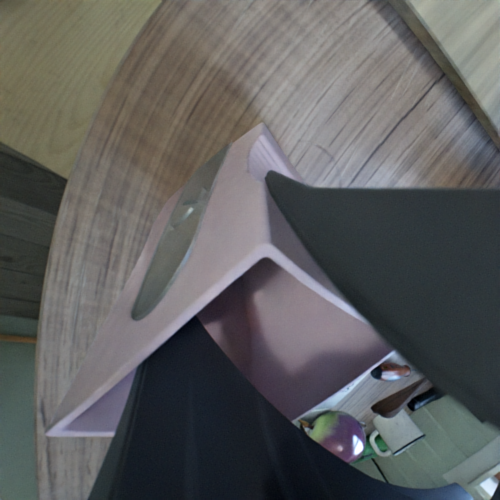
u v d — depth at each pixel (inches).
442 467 15.57
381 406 12.18
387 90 5.28
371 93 5.06
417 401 15.68
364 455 13.37
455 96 6.65
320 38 3.82
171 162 2.65
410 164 6.63
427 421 19.42
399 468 16.87
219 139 3.25
